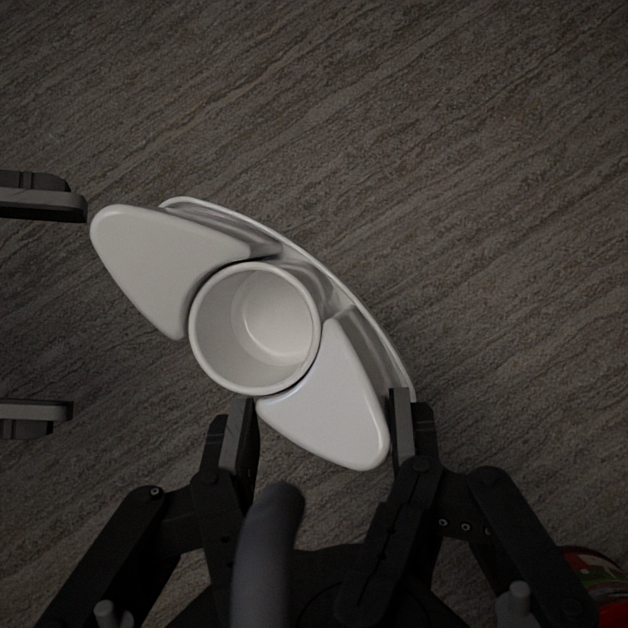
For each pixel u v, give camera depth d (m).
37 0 0.598
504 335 0.556
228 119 0.581
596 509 0.543
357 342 0.289
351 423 0.268
